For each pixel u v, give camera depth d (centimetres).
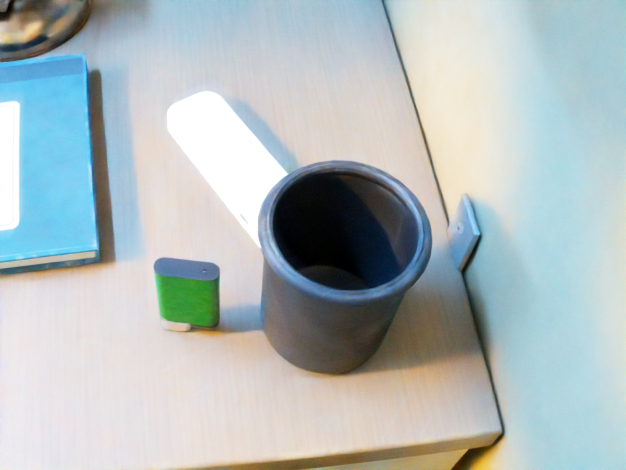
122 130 52.0
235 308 45.7
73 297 44.9
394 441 42.3
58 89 51.0
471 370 45.1
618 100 30.1
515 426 42.3
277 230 41.0
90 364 42.8
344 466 45.2
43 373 42.1
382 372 44.5
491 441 44.3
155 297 45.5
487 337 45.9
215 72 55.7
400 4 58.2
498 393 44.5
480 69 44.1
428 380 44.5
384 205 41.1
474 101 45.4
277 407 42.7
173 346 44.0
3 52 53.8
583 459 34.6
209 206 49.4
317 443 41.8
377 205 41.5
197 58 56.3
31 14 53.7
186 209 49.1
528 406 40.5
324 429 42.3
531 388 40.0
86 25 57.2
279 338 42.3
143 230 47.9
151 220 48.3
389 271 43.7
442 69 50.4
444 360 45.3
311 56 57.6
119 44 56.4
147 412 41.7
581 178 33.7
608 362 32.2
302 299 37.3
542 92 36.7
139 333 44.1
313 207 42.3
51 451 39.8
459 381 44.6
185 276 39.4
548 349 37.9
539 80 36.9
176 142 51.9
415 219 38.9
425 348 45.6
